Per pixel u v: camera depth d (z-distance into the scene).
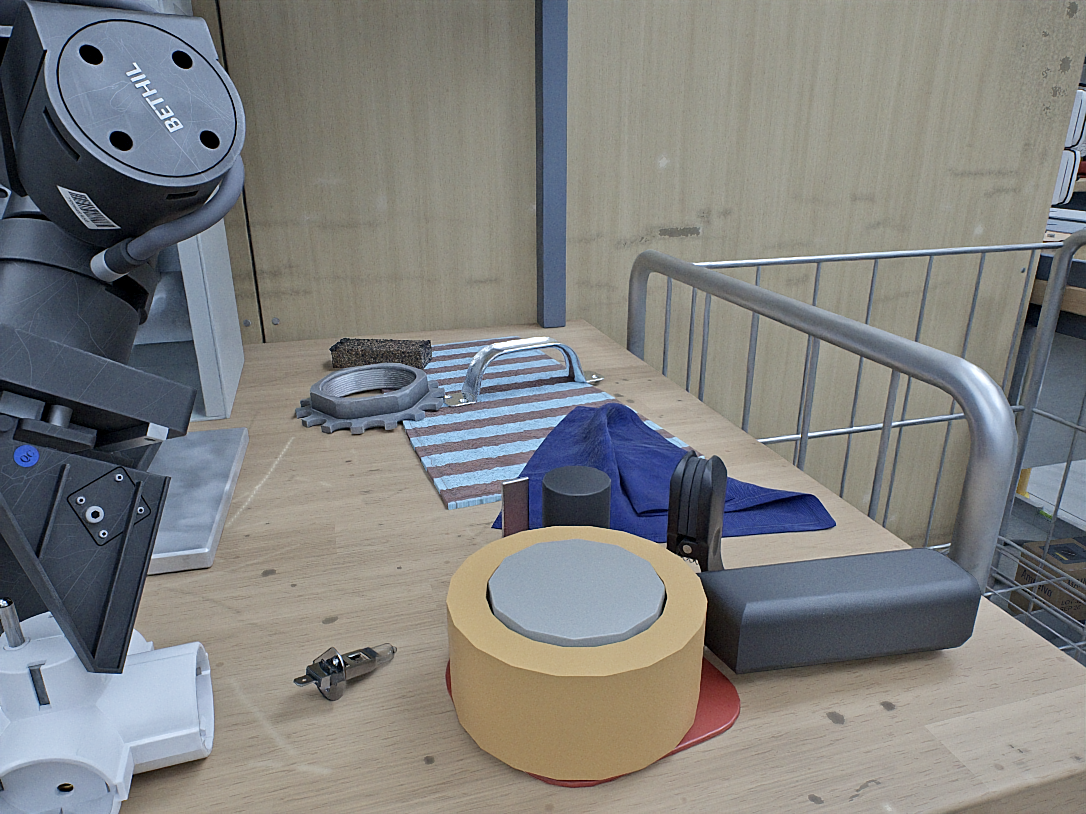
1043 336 1.143
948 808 0.278
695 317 1.051
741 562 0.433
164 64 0.253
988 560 0.465
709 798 0.281
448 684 0.335
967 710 0.323
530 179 0.922
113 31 0.244
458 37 0.846
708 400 1.104
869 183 1.058
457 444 0.584
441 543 0.454
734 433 0.614
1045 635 1.417
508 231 0.936
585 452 0.549
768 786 0.286
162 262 0.733
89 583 0.266
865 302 1.124
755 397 1.126
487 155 0.898
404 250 0.908
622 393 0.707
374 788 0.286
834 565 0.349
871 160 1.046
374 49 0.826
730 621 0.323
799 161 1.016
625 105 0.924
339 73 0.824
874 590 0.331
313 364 0.797
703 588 0.340
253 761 0.298
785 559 0.436
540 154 0.869
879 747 0.304
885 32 0.988
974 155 1.091
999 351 1.232
